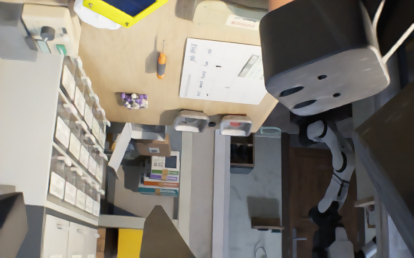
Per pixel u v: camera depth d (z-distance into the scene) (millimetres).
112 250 1159
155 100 900
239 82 779
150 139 1345
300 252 4201
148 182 1748
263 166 4372
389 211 138
